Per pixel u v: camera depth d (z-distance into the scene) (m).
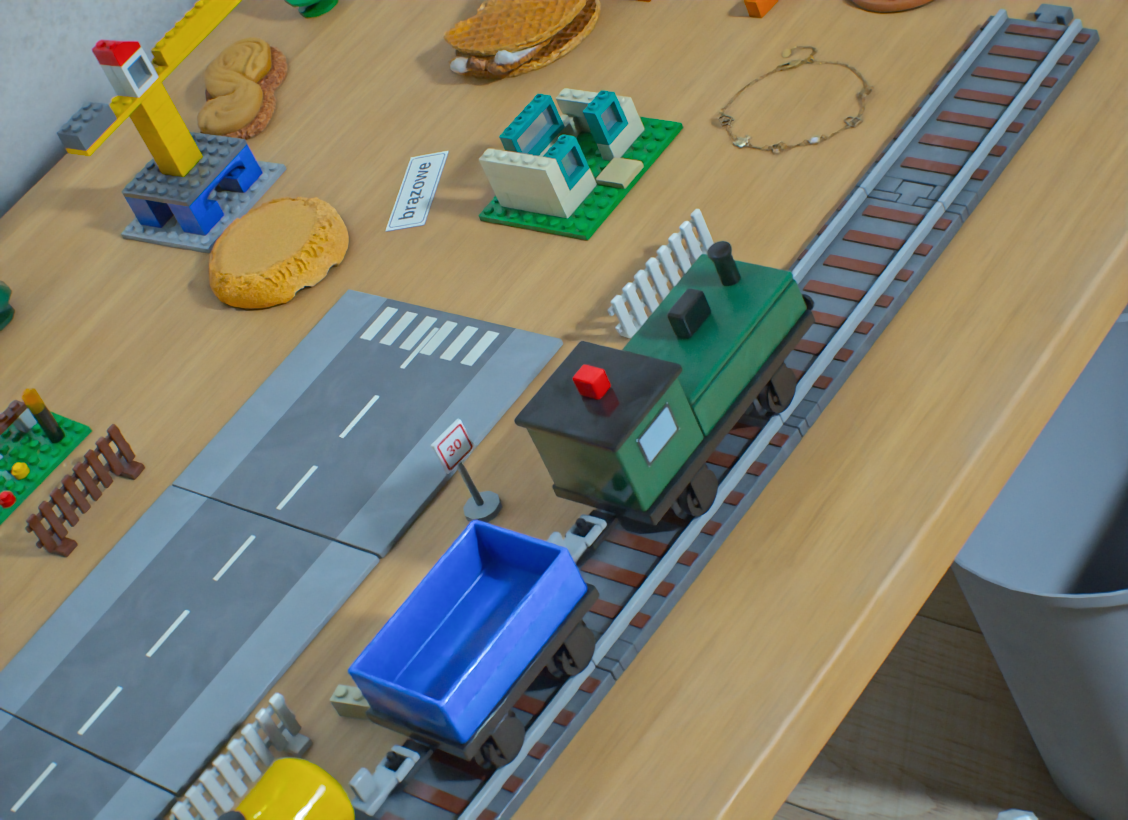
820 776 1.765
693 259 1.028
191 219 1.175
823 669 0.845
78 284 1.195
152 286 1.170
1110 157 0.990
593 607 0.896
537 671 0.845
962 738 1.743
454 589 0.872
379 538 0.972
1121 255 0.950
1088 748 1.560
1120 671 1.474
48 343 1.166
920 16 1.111
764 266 0.924
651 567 0.902
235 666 0.946
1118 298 0.955
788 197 1.046
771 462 0.921
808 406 0.936
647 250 1.053
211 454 1.051
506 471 0.980
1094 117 1.013
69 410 1.119
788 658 0.854
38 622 1.014
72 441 1.094
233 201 1.194
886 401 0.932
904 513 0.885
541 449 0.889
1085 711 1.523
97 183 1.260
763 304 0.908
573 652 0.858
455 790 0.855
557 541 0.875
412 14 1.272
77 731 0.950
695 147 1.096
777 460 0.923
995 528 1.646
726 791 0.819
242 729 0.924
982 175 1.000
